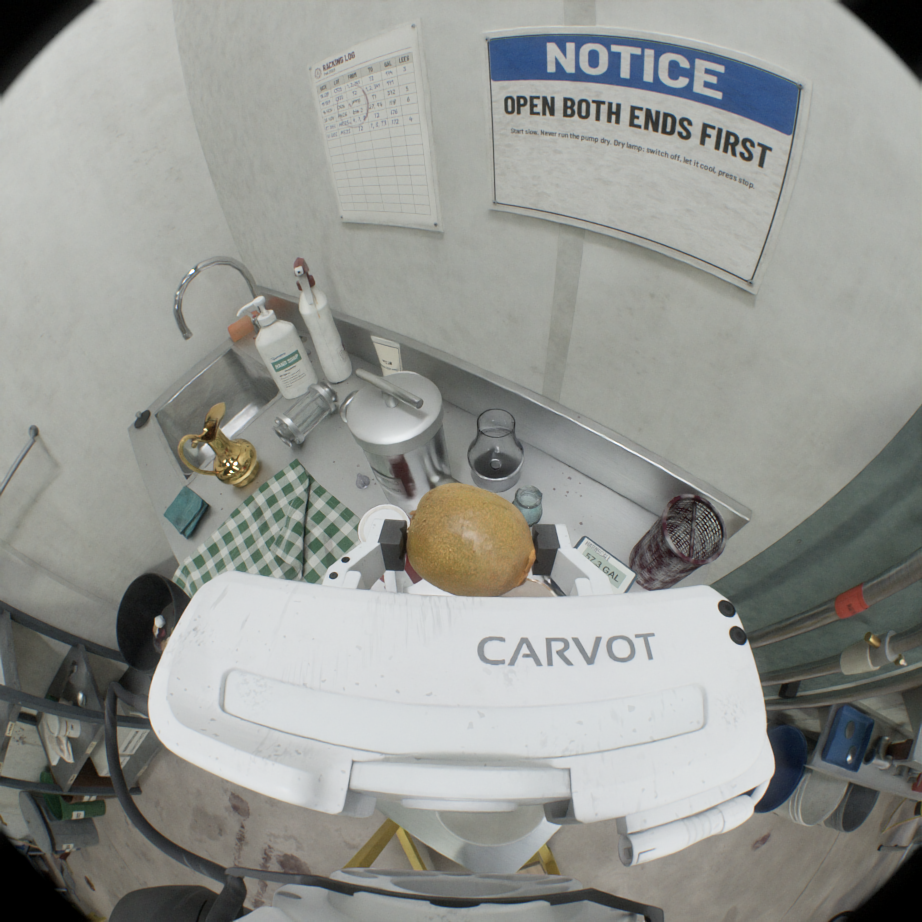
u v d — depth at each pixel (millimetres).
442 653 92
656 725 70
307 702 77
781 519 346
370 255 509
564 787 57
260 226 631
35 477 479
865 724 312
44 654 511
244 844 640
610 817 51
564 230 304
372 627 98
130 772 629
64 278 382
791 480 305
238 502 548
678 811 53
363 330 651
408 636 96
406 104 260
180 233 614
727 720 64
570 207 277
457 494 143
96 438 653
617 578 364
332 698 79
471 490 147
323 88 272
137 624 879
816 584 345
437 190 345
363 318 661
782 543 362
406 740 71
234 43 207
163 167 449
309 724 72
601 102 175
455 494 143
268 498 543
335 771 59
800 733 544
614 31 110
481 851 245
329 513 526
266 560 482
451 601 108
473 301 459
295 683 79
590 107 184
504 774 54
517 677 85
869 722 304
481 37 161
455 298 475
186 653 76
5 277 211
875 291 126
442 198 355
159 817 595
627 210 245
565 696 80
